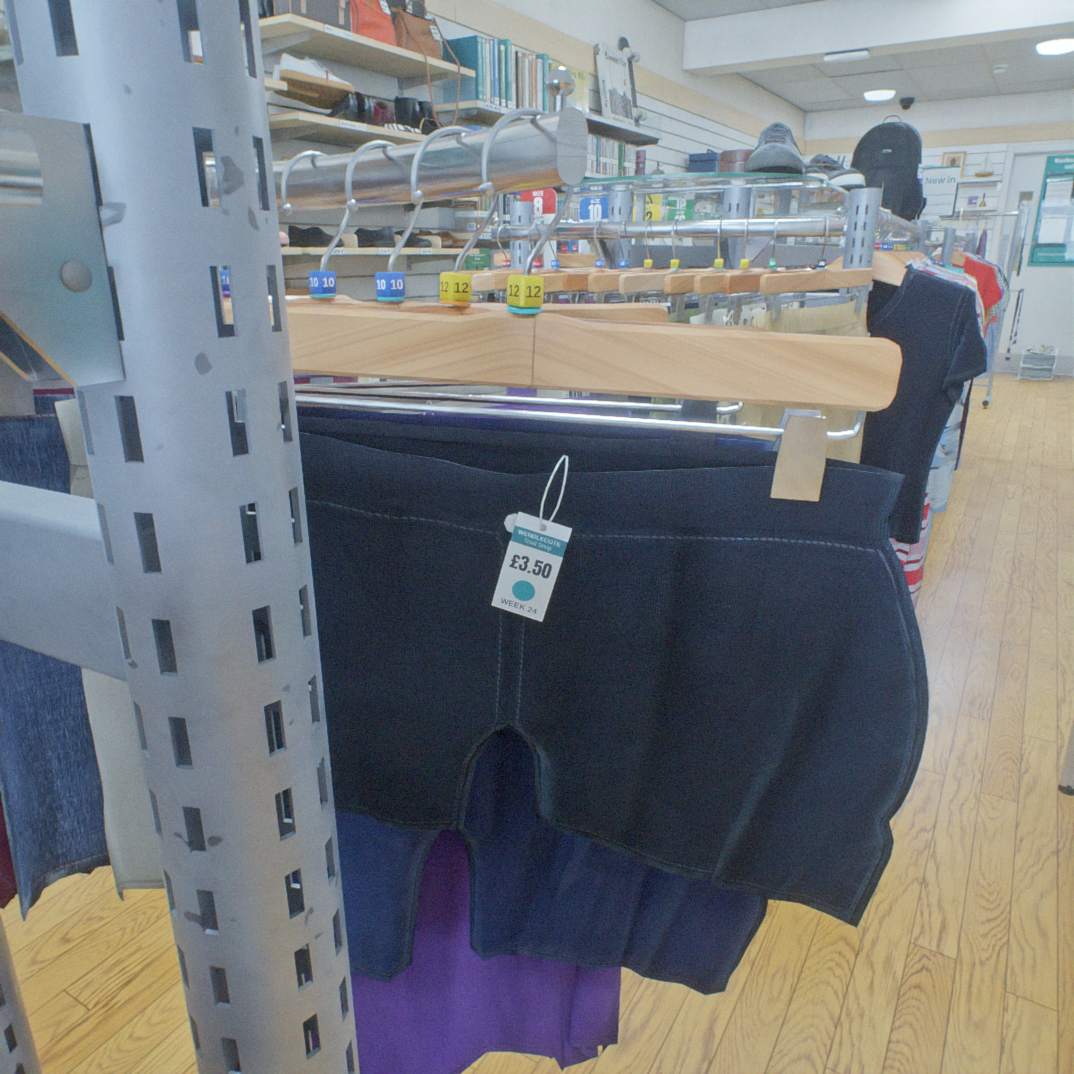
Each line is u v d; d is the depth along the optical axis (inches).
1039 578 123.93
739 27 222.60
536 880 21.82
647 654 17.03
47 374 7.85
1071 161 305.84
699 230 57.74
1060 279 318.09
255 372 8.34
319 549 17.37
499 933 22.41
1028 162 313.19
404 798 19.14
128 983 55.65
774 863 18.26
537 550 16.44
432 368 15.73
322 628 17.87
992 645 102.86
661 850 18.43
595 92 193.47
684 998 54.30
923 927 59.92
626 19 200.85
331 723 18.60
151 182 7.34
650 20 211.63
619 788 18.15
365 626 17.67
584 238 61.85
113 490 8.33
